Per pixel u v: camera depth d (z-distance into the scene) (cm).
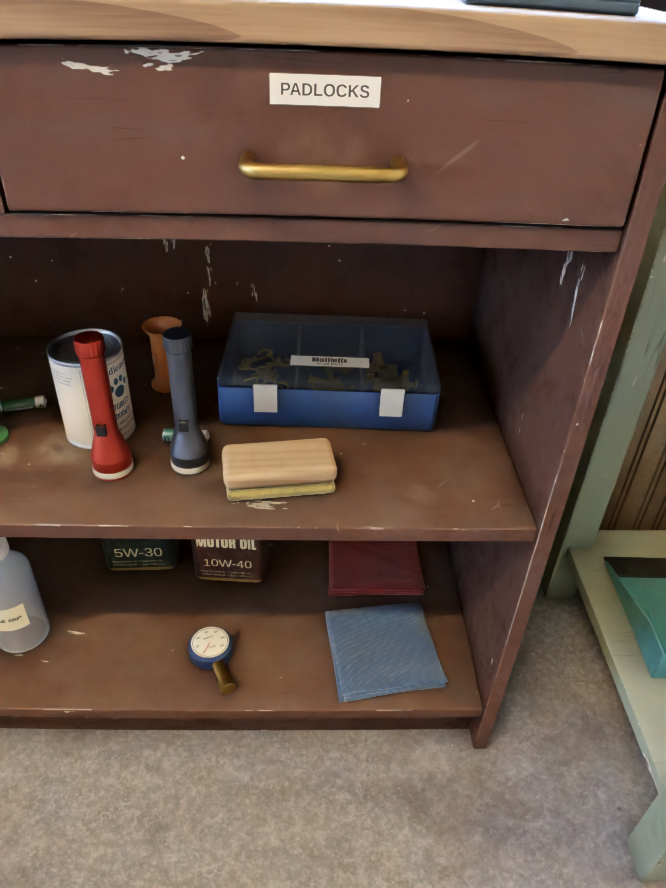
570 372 60.0
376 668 90.1
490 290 86.5
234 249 88.5
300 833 82.0
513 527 67.7
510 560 76.7
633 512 120.7
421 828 83.0
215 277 90.8
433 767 89.4
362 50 42.3
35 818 81.9
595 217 48.5
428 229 49.3
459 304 94.1
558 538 107.5
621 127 44.9
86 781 85.9
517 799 86.3
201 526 66.2
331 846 80.9
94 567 103.0
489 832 82.9
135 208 47.2
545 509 65.8
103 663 89.7
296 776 87.7
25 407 79.8
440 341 97.5
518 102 43.8
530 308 70.9
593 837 82.7
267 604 98.8
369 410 78.2
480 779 88.3
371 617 96.1
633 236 49.5
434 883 78.0
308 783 87.1
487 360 87.7
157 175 45.9
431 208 47.9
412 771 88.9
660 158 46.2
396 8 39.6
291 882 77.6
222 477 72.1
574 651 105.0
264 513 68.0
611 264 51.9
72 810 82.9
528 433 71.2
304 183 46.6
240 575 100.2
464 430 80.6
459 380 89.6
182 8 39.2
